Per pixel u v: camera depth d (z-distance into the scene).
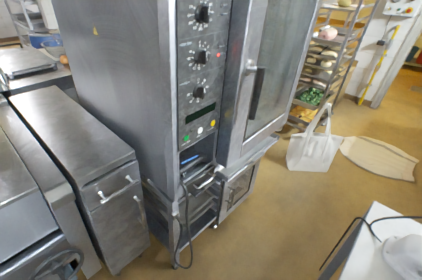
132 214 1.190
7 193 0.825
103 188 0.973
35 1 3.571
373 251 0.759
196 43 0.710
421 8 2.652
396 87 3.963
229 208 1.667
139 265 1.509
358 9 1.798
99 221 1.040
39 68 1.695
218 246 1.628
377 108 3.338
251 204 1.925
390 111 3.278
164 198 1.143
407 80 4.231
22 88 1.515
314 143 2.116
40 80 1.593
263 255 1.587
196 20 0.671
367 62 3.176
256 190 2.047
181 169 1.025
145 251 1.584
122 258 1.295
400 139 2.738
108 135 1.116
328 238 1.702
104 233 1.098
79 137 1.097
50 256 0.943
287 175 2.205
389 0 2.745
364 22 4.639
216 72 0.841
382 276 0.699
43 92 1.452
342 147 2.562
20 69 1.649
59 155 0.992
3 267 0.907
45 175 0.898
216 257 1.566
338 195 2.028
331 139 2.109
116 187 1.025
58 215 0.945
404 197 2.037
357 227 0.982
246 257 1.572
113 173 0.981
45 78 1.623
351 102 3.464
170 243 1.342
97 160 0.975
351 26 1.868
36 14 4.343
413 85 4.051
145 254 1.567
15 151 1.005
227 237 1.684
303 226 1.774
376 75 3.164
